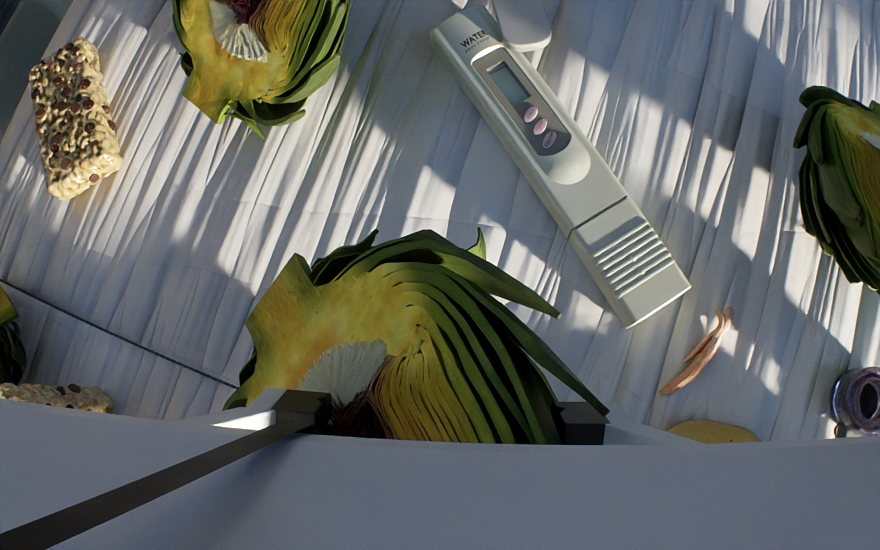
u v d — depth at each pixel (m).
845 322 0.225
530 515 0.061
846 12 0.254
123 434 0.074
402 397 0.126
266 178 0.263
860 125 0.203
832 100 0.210
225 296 0.254
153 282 0.259
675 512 0.061
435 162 0.256
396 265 0.135
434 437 0.119
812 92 0.214
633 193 0.245
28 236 0.272
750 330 0.229
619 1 0.264
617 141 0.250
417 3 0.273
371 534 0.056
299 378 0.147
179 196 0.266
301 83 0.230
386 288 0.136
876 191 0.179
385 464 0.072
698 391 0.227
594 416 0.119
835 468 0.069
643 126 0.251
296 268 0.157
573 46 0.261
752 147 0.244
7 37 0.308
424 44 0.269
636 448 0.080
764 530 0.056
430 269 0.129
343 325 0.141
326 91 0.269
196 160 0.269
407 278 0.132
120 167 0.269
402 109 0.263
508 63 0.243
